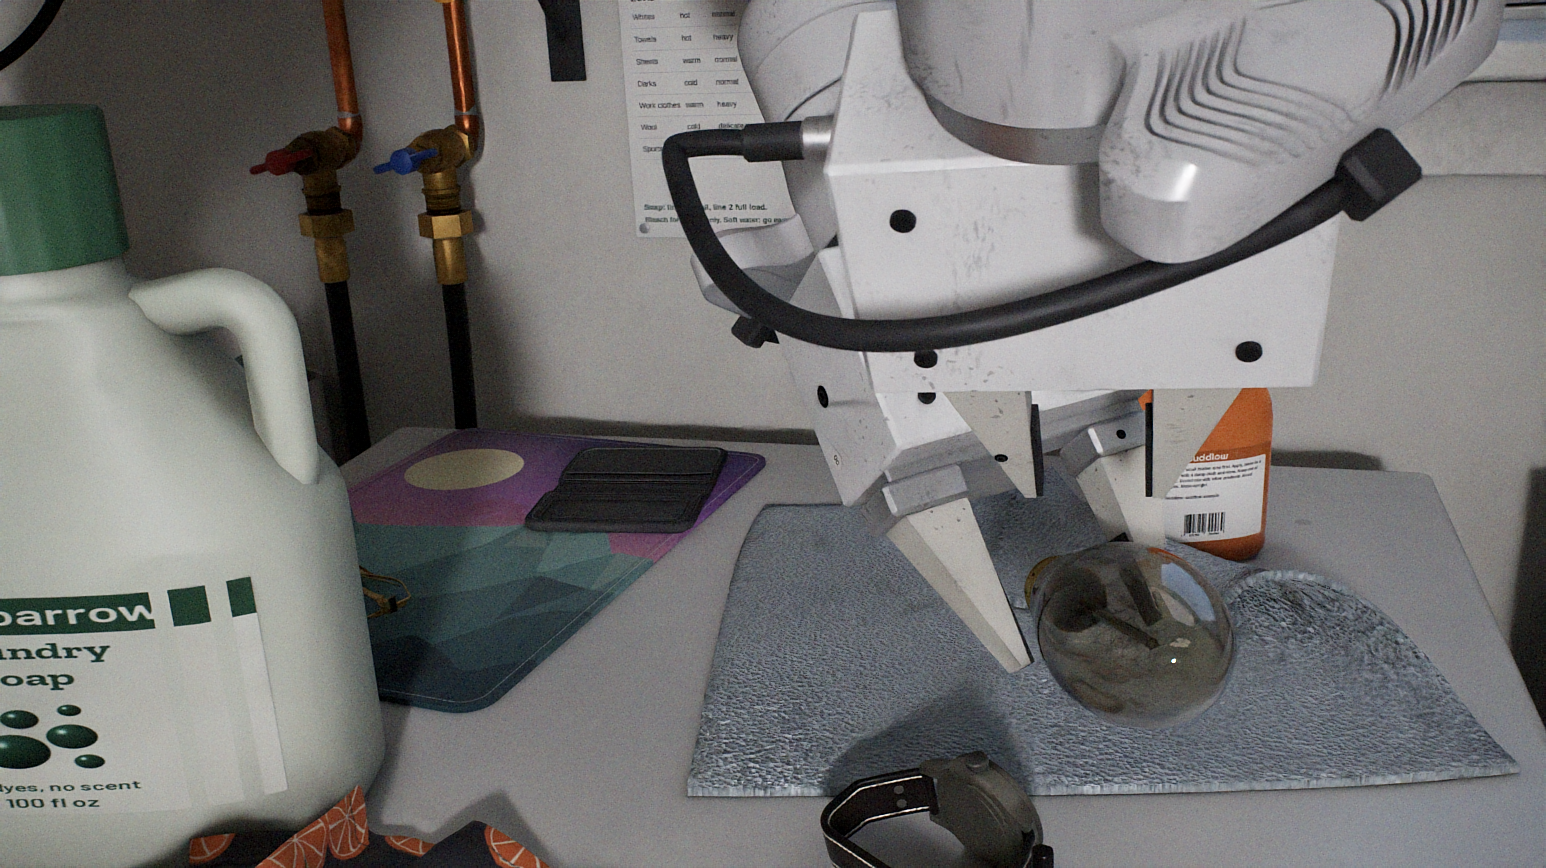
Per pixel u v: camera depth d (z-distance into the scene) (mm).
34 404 486
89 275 496
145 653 495
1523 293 954
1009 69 280
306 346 1226
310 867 496
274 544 501
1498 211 942
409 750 603
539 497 869
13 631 493
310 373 1208
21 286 483
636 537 802
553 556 782
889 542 775
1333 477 845
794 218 535
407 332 1195
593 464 905
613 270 1126
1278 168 248
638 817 547
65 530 485
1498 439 988
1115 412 514
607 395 1163
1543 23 974
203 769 512
